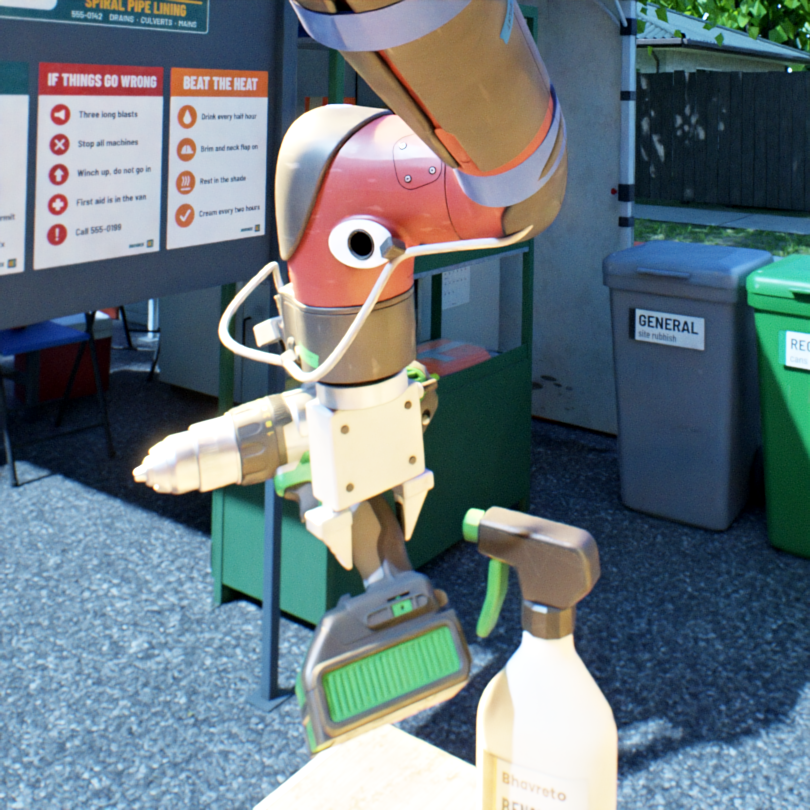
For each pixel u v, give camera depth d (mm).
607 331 3811
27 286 1718
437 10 404
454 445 2838
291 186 610
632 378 3166
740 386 3094
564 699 613
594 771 604
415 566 2680
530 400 3209
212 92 2069
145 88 1926
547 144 530
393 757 759
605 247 3828
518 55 469
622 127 3742
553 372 3942
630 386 3171
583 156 3895
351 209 600
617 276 3161
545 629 621
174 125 1986
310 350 626
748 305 3127
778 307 2872
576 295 3886
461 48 430
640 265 3116
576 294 3887
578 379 3874
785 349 2869
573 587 618
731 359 3005
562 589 621
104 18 1847
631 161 3740
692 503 3076
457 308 3756
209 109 2062
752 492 3288
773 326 2901
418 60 424
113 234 1865
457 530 2852
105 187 1850
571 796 600
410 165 586
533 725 610
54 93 1760
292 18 2231
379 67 431
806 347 2834
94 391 4350
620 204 3797
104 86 1847
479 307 3887
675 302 3074
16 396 4278
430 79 436
